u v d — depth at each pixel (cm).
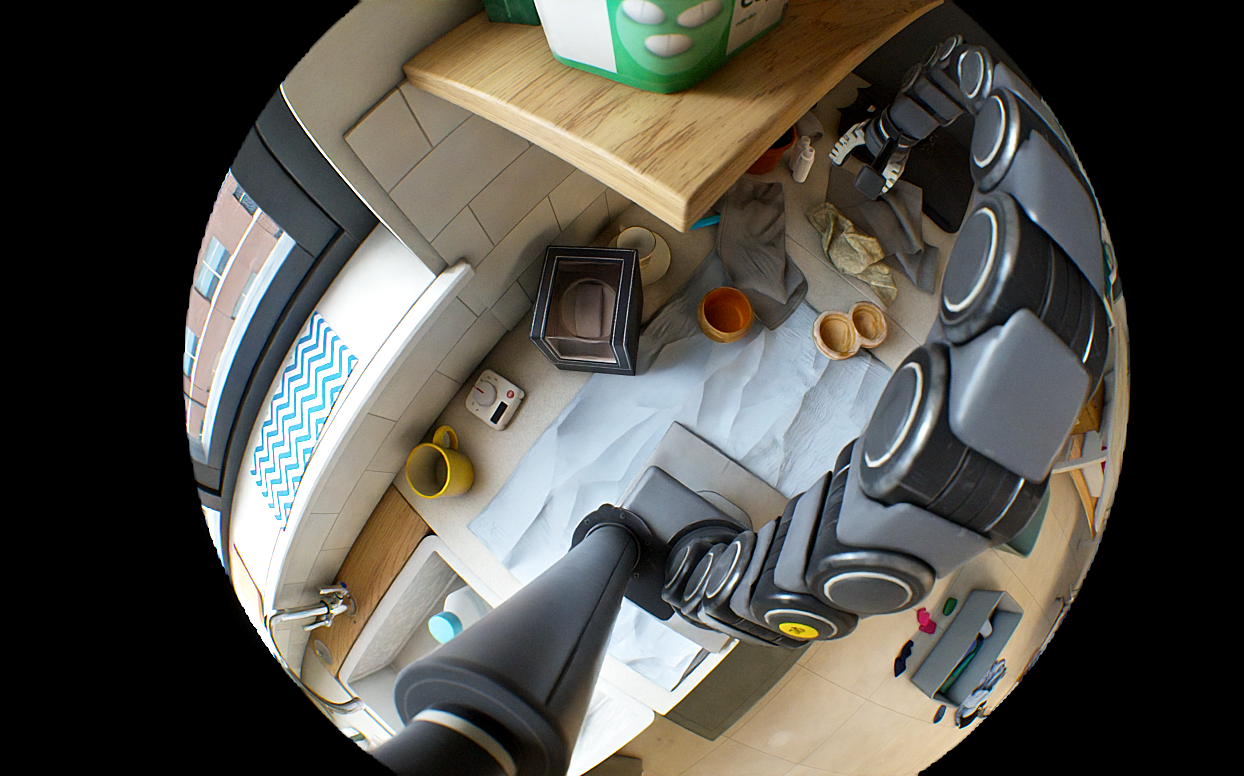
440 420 66.7
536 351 69.4
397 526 62.3
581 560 23.6
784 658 134.9
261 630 31.5
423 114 28.2
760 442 65.6
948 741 105.9
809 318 70.2
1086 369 6.8
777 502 62.0
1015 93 6.9
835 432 65.8
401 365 49.2
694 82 19.3
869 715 124.7
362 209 44.4
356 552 60.6
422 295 46.5
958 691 108.9
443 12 20.9
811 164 71.8
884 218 73.6
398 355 44.8
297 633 47.3
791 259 73.2
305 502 39.9
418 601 70.6
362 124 23.2
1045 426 7.9
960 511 10.0
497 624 11.3
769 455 65.2
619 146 18.5
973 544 10.2
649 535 43.0
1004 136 7.7
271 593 35.4
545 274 54.5
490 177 42.1
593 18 15.2
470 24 22.8
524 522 62.8
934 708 120.4
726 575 22.8
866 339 64.9
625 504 44.7
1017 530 9.2
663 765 122.2
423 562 61.8
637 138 18.6
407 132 28.2
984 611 115.8
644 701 55.6
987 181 9.5
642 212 75.4
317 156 31.5
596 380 67.9
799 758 120.4
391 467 60.4
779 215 73.8
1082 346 6.8
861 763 114.7
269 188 27.5
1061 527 139.2
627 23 14.7
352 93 20.3
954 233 75.7
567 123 19.0
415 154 30.9
